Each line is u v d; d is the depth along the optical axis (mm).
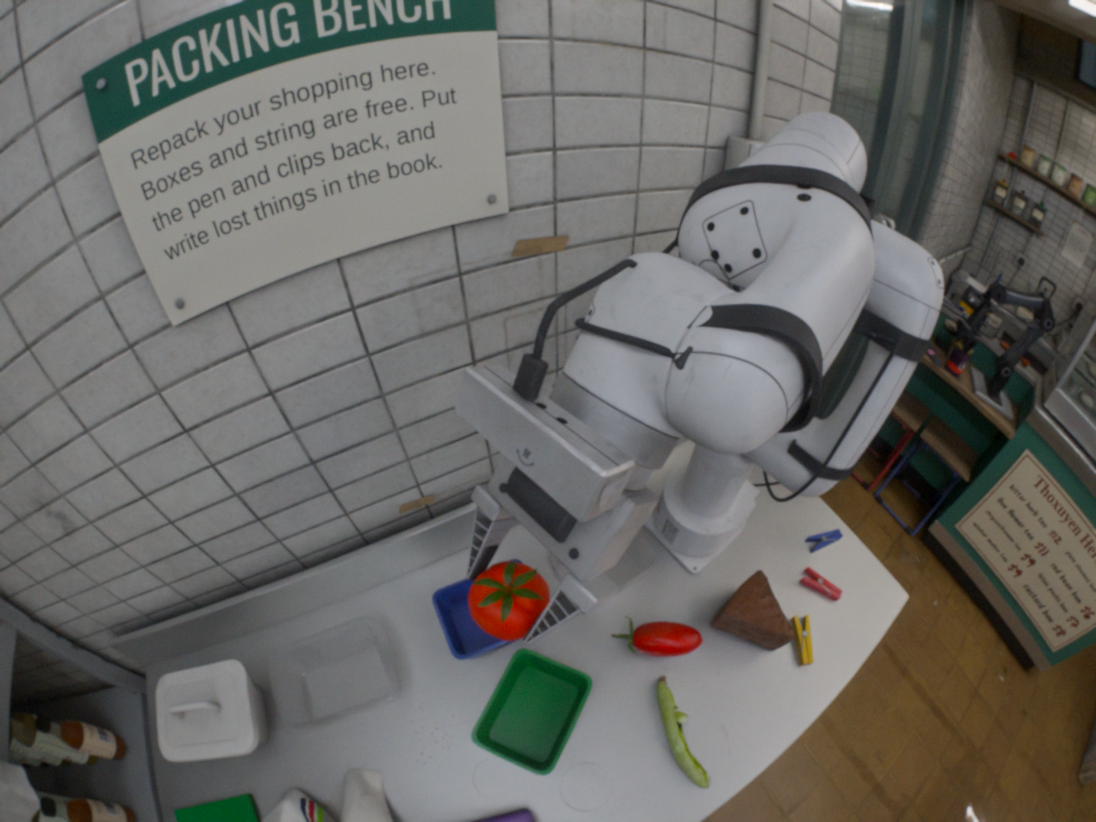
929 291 207
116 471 267
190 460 312
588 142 315
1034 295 643
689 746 367
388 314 339
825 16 281
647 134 332
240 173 202
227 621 431
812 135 191
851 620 441
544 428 163
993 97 635
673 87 305
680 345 163
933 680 867
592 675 445
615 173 348
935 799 538
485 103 253
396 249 305
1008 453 828
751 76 322
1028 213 1010
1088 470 482
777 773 823
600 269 418
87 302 182
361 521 487
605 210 372
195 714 315
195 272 224
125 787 274
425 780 351
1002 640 841
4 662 159
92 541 281
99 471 254
